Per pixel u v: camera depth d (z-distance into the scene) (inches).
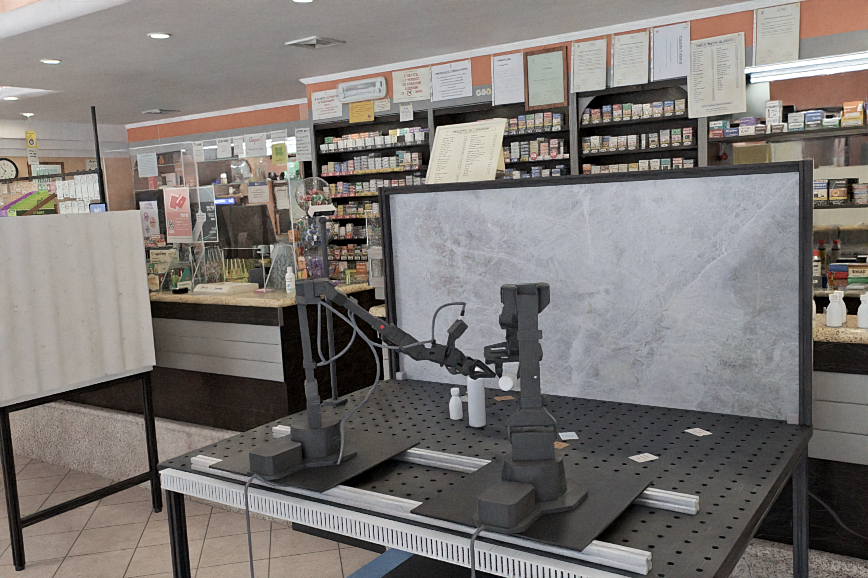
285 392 147.00
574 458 78.73
